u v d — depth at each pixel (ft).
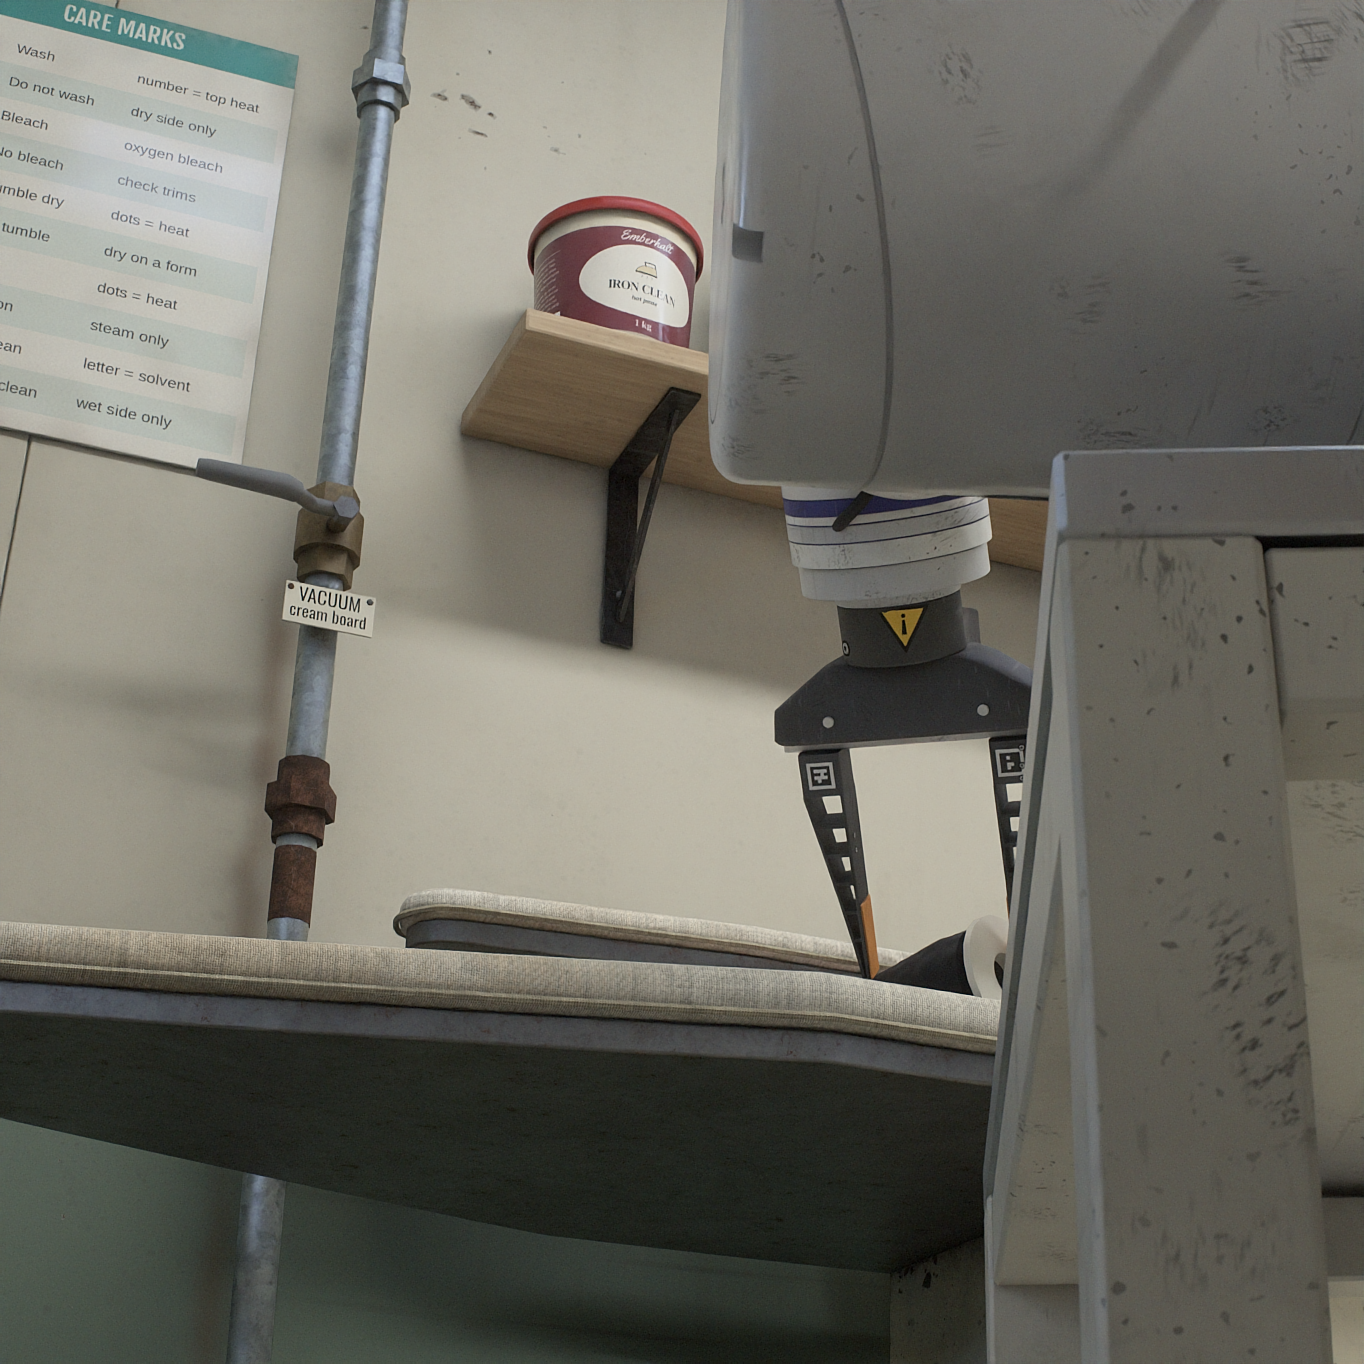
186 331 5.448
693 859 5.426
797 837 5.564
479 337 5.797
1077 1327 2.286
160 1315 4.516
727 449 1.943
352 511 5.074
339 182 5.824
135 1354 4.465
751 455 1.934
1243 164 1.774
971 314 1.806
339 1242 4.723
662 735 5.532
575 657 5.525
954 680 3.690
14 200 5.407
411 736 5.267
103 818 4.896
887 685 3.726
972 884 5.709
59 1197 4.533
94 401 5.275
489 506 5.603
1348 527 1.142
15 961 3.279
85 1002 3.290
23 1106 3.719
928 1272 4.517
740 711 5.647
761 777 5.593
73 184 5.490
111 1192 4.579
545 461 5.722
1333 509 1.144
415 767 5.239
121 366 5.340
